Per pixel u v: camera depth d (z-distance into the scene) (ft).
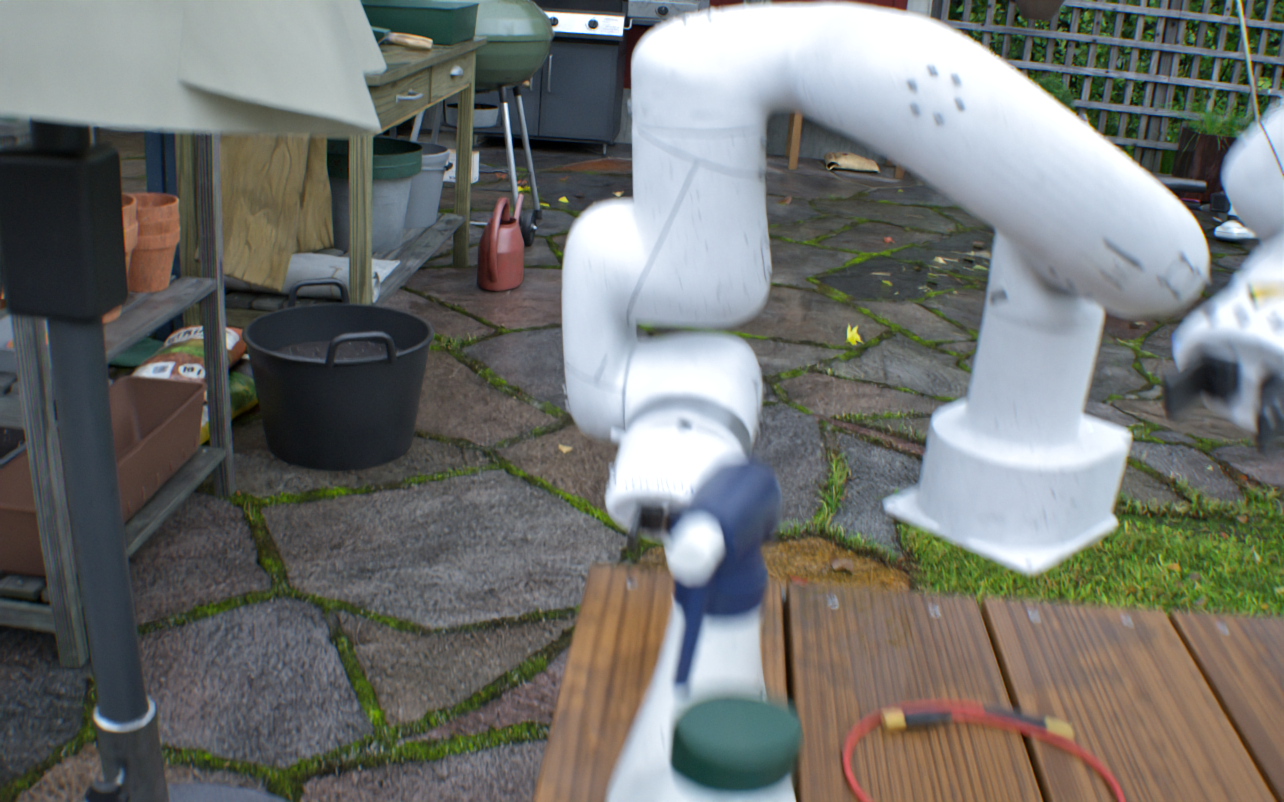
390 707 5.946
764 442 9.527
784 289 13.786
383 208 11.589
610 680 2.187
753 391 2.539
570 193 18.031
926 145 2.050
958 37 2.034
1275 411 1.316
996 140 2.046
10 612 5.944
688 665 1.306
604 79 20.464
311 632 6.542
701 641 1.381
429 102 11.266
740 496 1.306
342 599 6.894
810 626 2.408
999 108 2.031
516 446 9.150
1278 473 9.524
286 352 8.990
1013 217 2.138
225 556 7.243
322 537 7.580
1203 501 8.923
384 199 11.547
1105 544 8.161
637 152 2.365
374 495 8.196
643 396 2.504
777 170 21.033
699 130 2.267
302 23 2.700
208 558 7.202
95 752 5.402
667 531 2.331
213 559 7.196
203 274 7.406
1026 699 2.193
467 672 6.301
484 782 5.462
